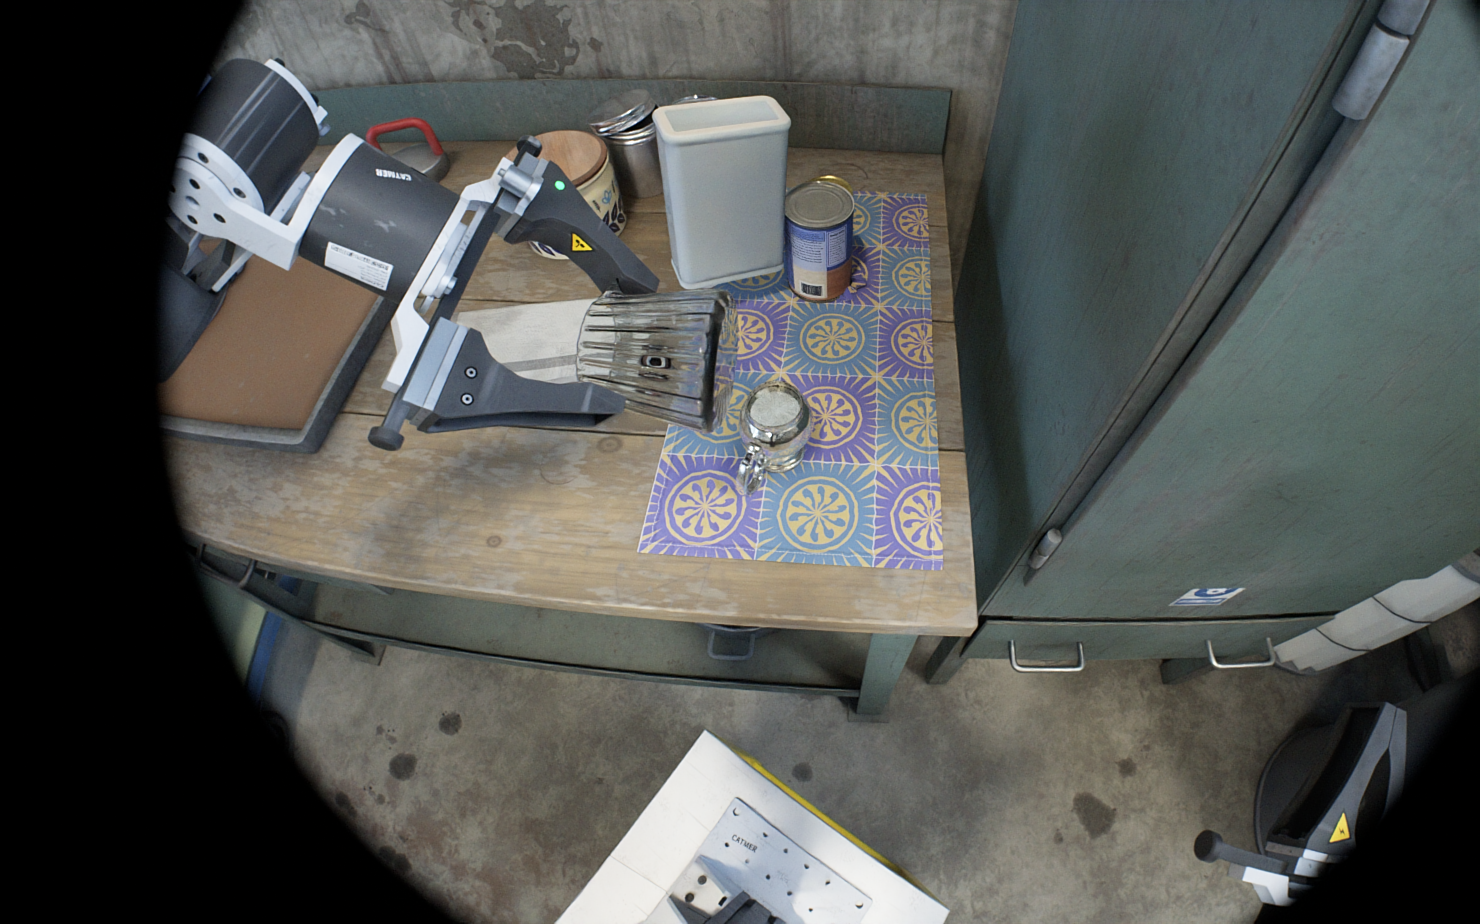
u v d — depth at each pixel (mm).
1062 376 496
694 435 584
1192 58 302
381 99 827
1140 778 1092
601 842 1002
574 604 490
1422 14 170
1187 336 331
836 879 638
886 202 812
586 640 1042
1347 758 250
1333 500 456
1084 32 469
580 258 328
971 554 521
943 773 1102
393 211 229
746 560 512
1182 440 387
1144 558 558
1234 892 947
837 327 674
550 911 916
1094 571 588
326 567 486
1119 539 521
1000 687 1202
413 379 229
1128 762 1111
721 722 1147
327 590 1056
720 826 669
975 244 917
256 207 201
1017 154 681
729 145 522
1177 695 1188
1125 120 389
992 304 776
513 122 862
